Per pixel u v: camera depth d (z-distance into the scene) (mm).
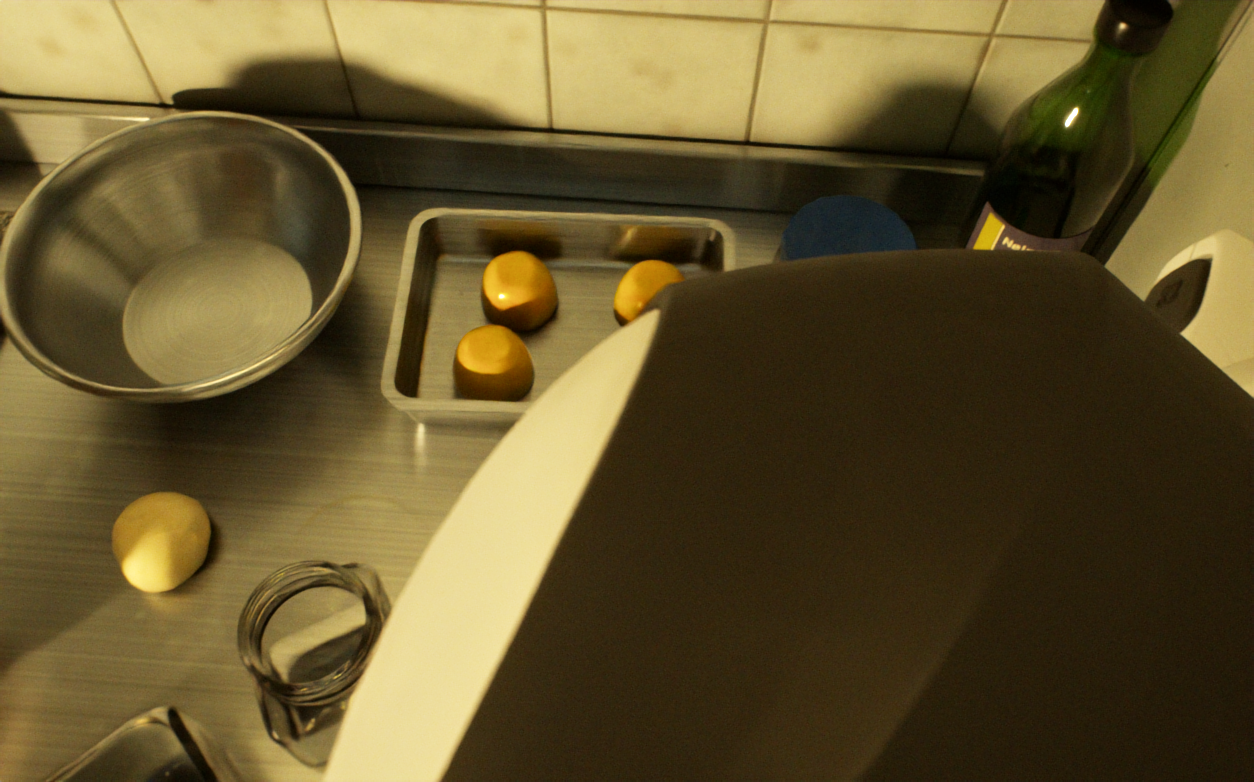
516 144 798
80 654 657
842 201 726
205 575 684
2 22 753
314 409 747
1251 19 573
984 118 767
